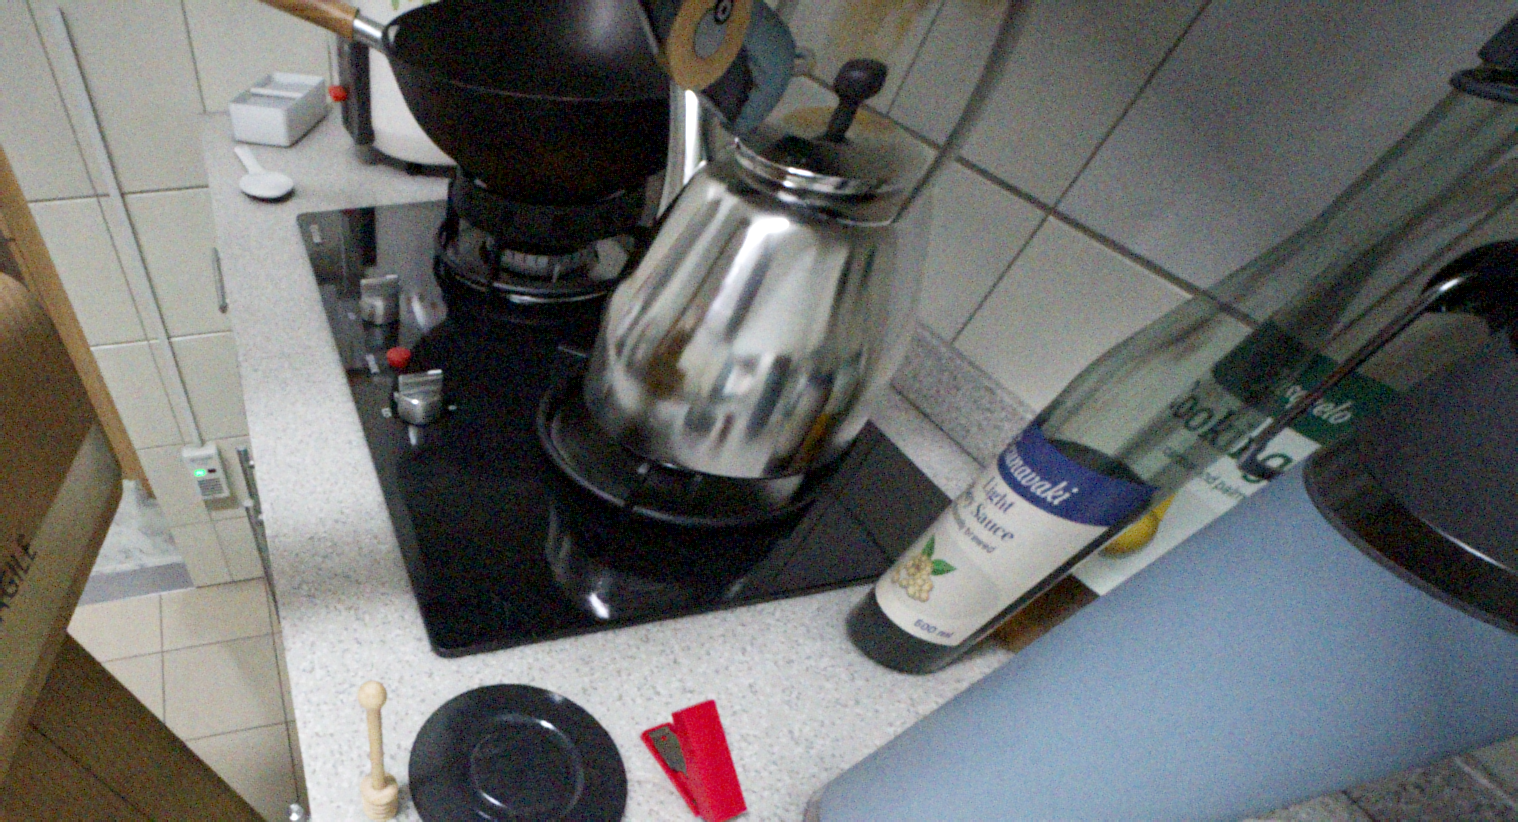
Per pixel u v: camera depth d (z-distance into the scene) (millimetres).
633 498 395
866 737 340
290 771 1331
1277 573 139
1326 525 132
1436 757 140
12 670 274
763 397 328
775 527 414
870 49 488
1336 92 291
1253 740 152
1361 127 286
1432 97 268
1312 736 144
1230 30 317
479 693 340
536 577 390
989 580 296
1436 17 264
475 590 385
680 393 343
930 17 445
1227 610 147
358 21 503
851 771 283
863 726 343
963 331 464
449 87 431
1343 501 130
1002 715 203
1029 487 266
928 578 317
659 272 332
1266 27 306
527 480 439
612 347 366
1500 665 119
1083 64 372
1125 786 178
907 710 349
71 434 313
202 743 1366
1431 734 133
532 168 464
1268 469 156
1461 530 116
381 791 293
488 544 405
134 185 901
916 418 490
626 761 332
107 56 788
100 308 1024
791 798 321
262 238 653
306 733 341
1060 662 187
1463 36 259
